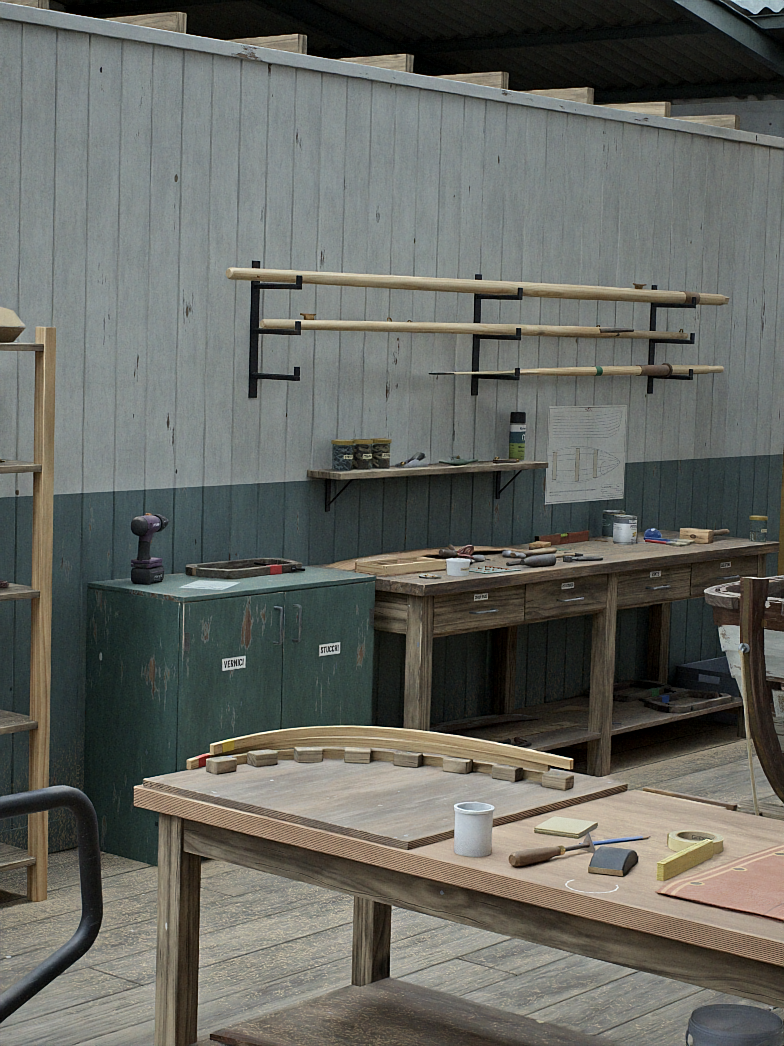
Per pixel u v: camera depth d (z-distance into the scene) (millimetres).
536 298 8837
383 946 5198
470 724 8383
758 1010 4464
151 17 7343
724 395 10062
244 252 7477
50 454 6314
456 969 5892
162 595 6802
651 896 3875
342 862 4326
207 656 6846
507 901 4056
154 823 6883
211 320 7379
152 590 6873
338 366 7921
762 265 10230
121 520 7131
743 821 4493
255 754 4795
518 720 8597
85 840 2684
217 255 7375
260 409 7612
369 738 4899
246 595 6975
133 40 6985
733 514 10219
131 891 6582
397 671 8338
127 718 6940
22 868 6812
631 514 9531
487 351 8609
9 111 6617
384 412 8142
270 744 4883
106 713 7005
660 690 9380
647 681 9557
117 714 6970
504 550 8365
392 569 7631
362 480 8076
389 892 4248
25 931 6121
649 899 3855
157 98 7094
